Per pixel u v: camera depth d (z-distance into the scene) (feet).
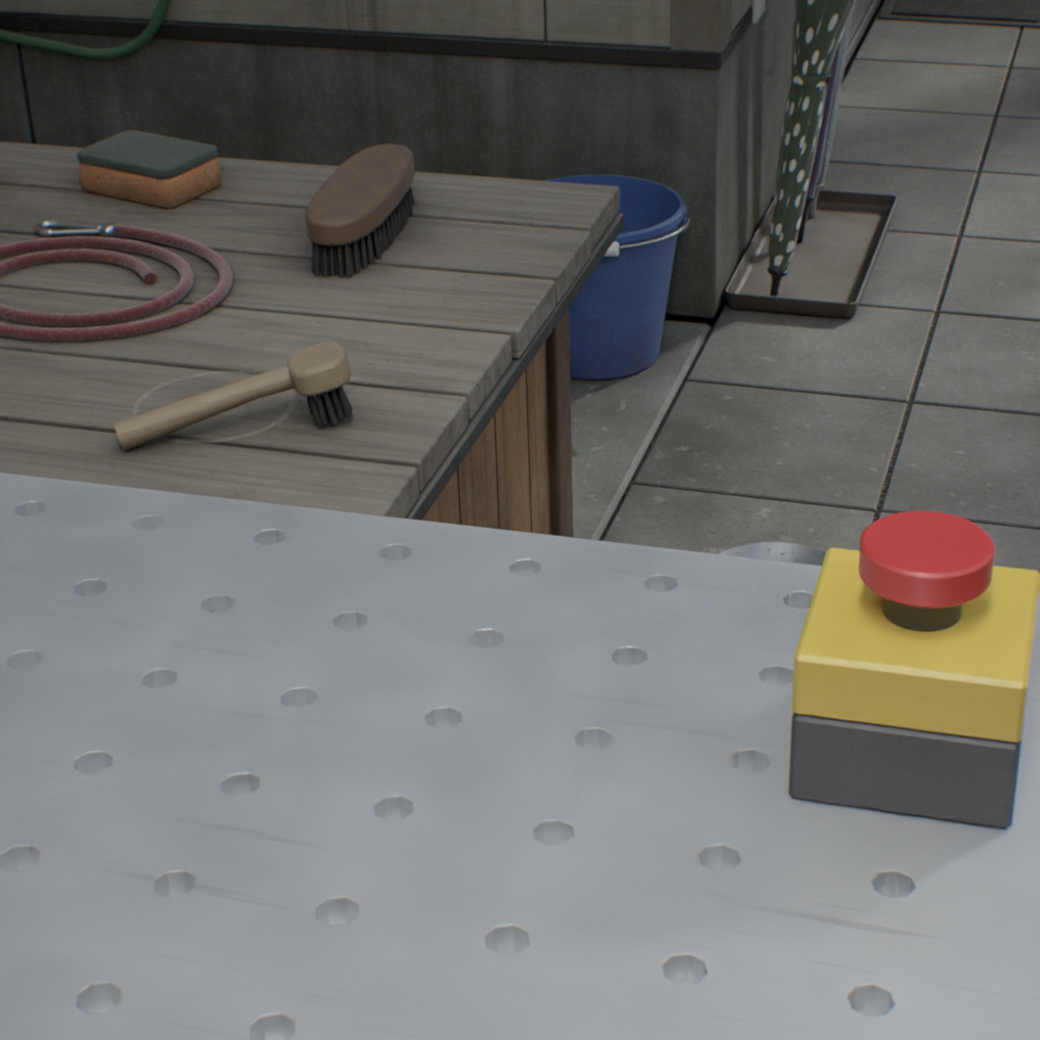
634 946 1.882
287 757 2.159
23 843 2.045
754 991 1.825
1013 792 1.991
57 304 4.548
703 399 8.727
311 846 2.026
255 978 1.860
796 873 1.966
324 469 3.812
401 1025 1.801
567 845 2.015
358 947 1.893
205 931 1.919
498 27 9.035
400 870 1.989
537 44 9.013
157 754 2.172
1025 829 2.014
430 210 4.992
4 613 2.434
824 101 9.096
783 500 7.943
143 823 2.067
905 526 2.031
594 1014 1.805
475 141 9.345
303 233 4.883
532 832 2.035
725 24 8.821
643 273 8.651
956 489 7.957
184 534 2.589
